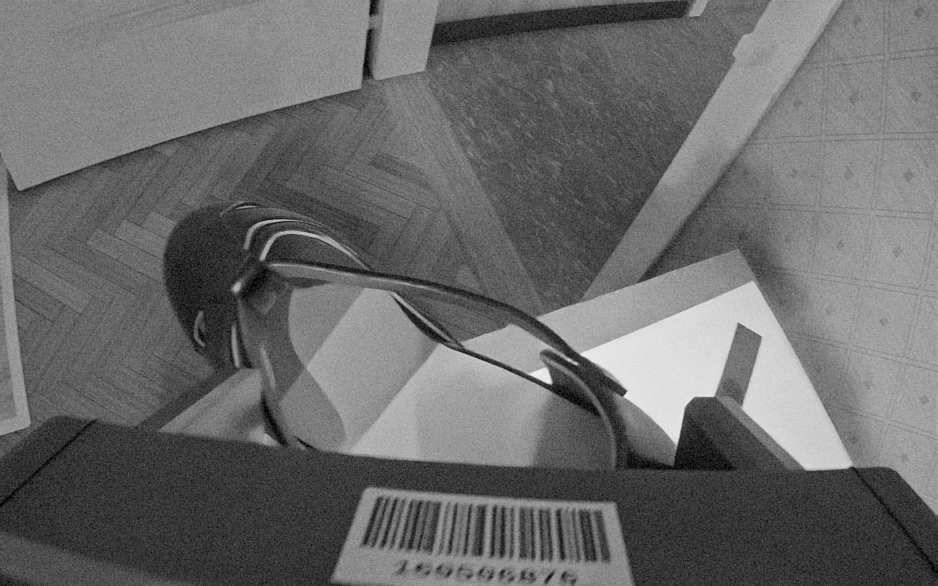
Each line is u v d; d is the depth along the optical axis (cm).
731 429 10.5
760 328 66.7
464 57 191.1
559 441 17.0
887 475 6.0
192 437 6.4
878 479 5.9
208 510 5.2
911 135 49.9
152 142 158.5
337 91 175.0
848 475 6.0
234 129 166.4
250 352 13.7
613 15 208.4
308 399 25.4
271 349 26.3
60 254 142.4
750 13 233.7
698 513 5.5
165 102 149.6
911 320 55.2
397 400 22.5
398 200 164.1
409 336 24.6
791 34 58.0
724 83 69.2
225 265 24.4
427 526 5.3
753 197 72.0
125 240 147.1
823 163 61.0
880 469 6.1
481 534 5.2
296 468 6.1
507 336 61.6
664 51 209.6
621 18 211.1
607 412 11.7
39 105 129.6
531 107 185.9
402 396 22.4
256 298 14.5
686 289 67.4
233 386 11.6
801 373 65.2
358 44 163.3
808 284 67.5
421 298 153.1
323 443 24.0
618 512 5.6
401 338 24.8
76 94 133.1
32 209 146.2
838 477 6.0
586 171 178.3
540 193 172.2
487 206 167.6
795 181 65.4
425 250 158.9
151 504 5.2
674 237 86.9
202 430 10.1
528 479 6.1
